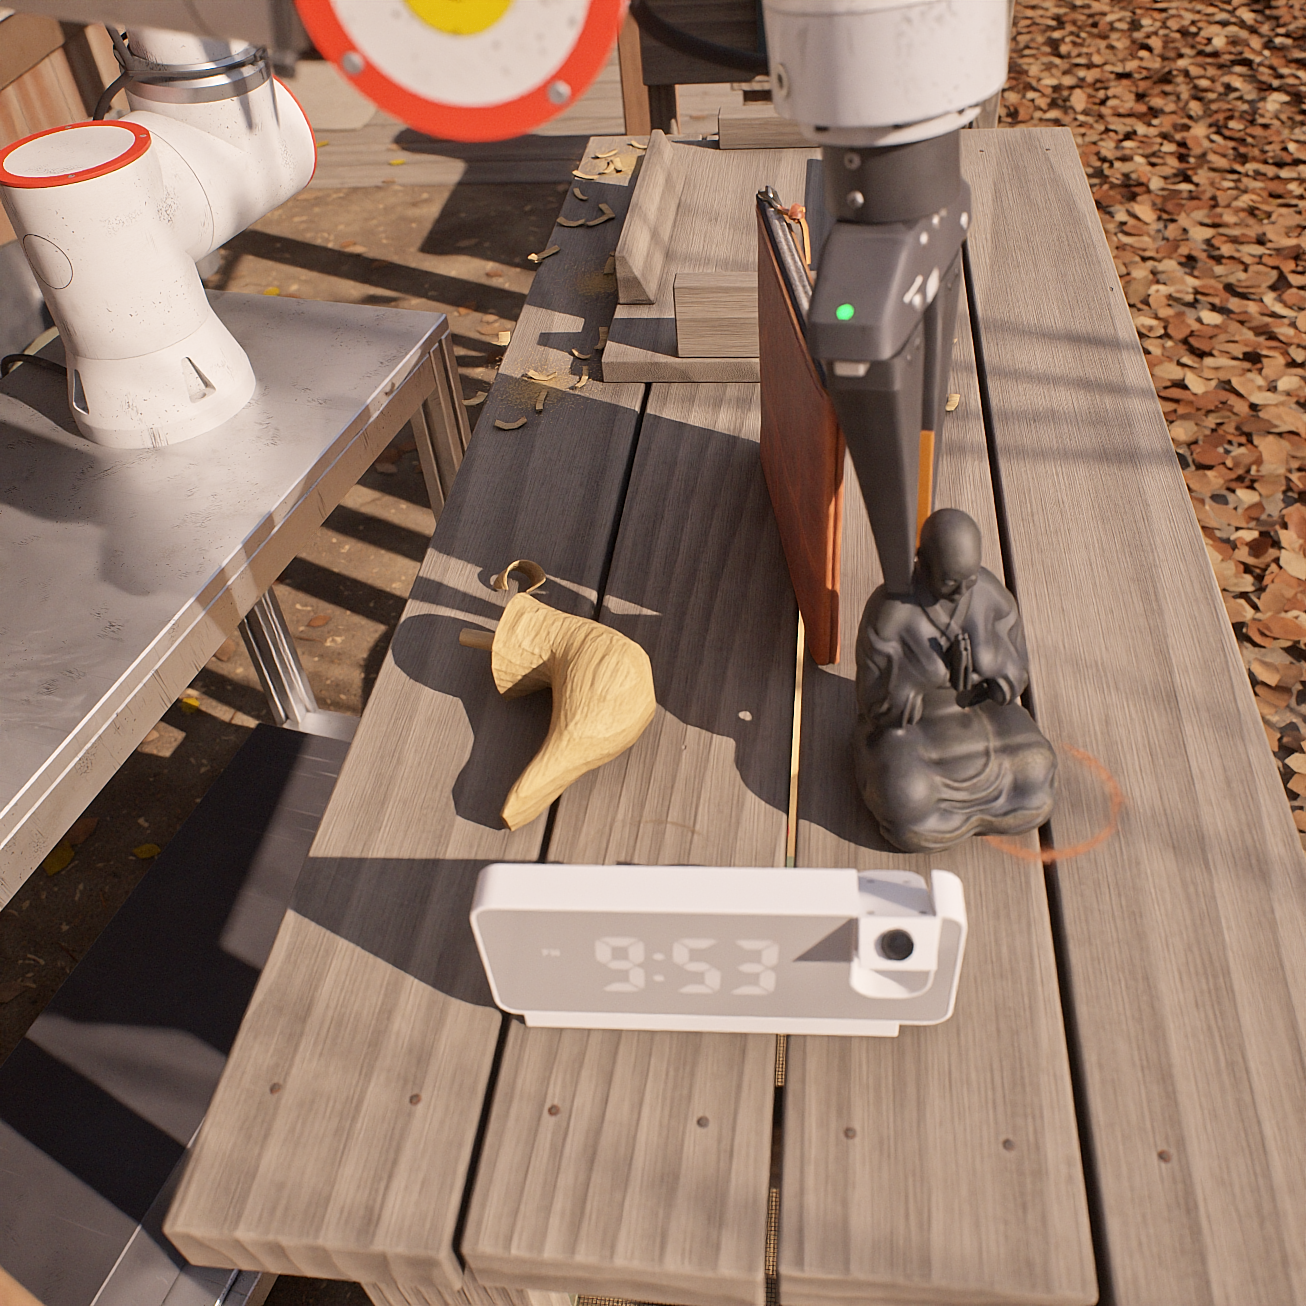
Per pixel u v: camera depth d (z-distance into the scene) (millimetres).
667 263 984
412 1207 472
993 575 559
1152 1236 445
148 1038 1157
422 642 706
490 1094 517
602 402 877
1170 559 713
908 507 499
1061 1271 439
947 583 525
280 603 2003
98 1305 992
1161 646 662
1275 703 1796
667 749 633
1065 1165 466
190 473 966
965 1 381
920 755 560
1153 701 634
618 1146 484
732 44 1645
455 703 668
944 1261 444
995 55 400
